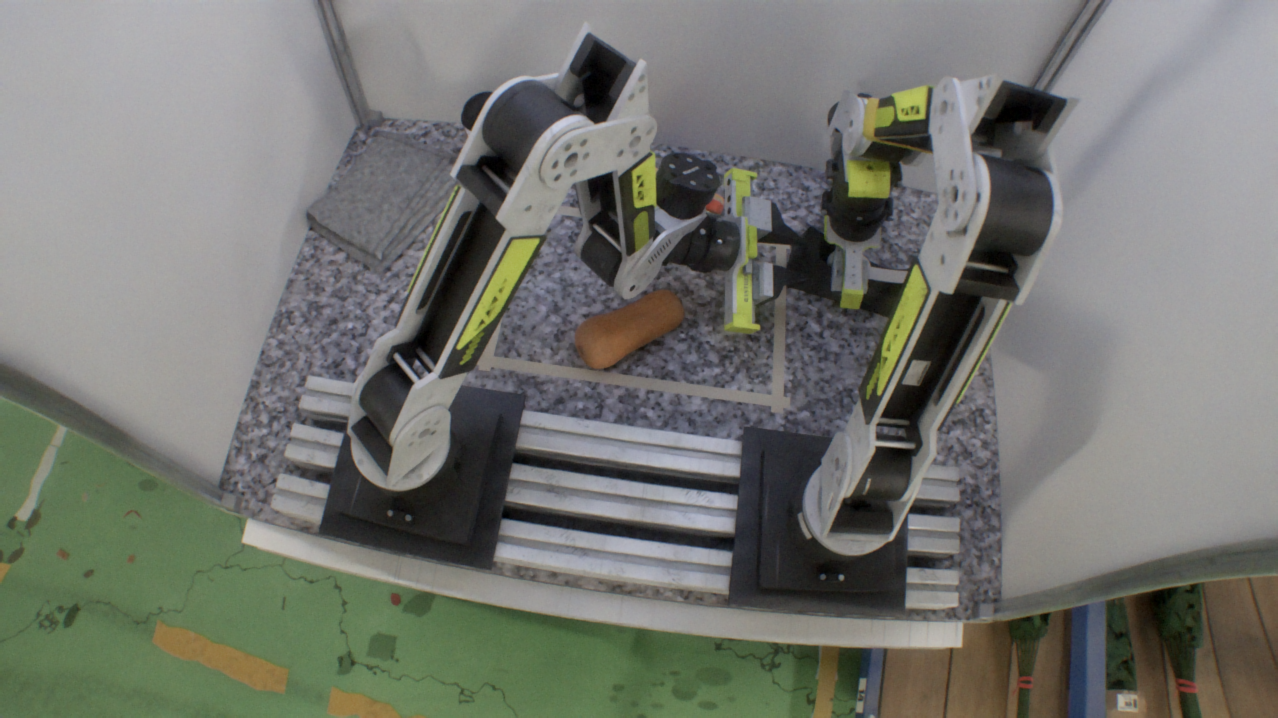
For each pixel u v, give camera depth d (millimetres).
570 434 707
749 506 670
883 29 685
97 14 395
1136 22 511
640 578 641
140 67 450
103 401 477
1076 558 550
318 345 771
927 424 505
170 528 1396
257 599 1349
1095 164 588
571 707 1307
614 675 1342
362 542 632
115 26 413
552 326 797
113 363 487
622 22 740
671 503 681
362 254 818
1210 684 1144
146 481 1439
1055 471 620
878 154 578
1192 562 383
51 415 398
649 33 750
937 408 490
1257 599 1229
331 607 1360
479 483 651
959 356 472
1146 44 497
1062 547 579
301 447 676
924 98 413
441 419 553
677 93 834
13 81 348
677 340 797
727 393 771
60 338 418
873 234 705
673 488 680
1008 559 681
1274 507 342
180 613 1311
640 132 460
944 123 383
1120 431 518
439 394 530
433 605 1382
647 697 1324
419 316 529
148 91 468
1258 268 373
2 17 338
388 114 923
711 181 650
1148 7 494
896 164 635
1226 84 410
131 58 437
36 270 386
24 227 371
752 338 803
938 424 494
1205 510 394
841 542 575
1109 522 510
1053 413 642
